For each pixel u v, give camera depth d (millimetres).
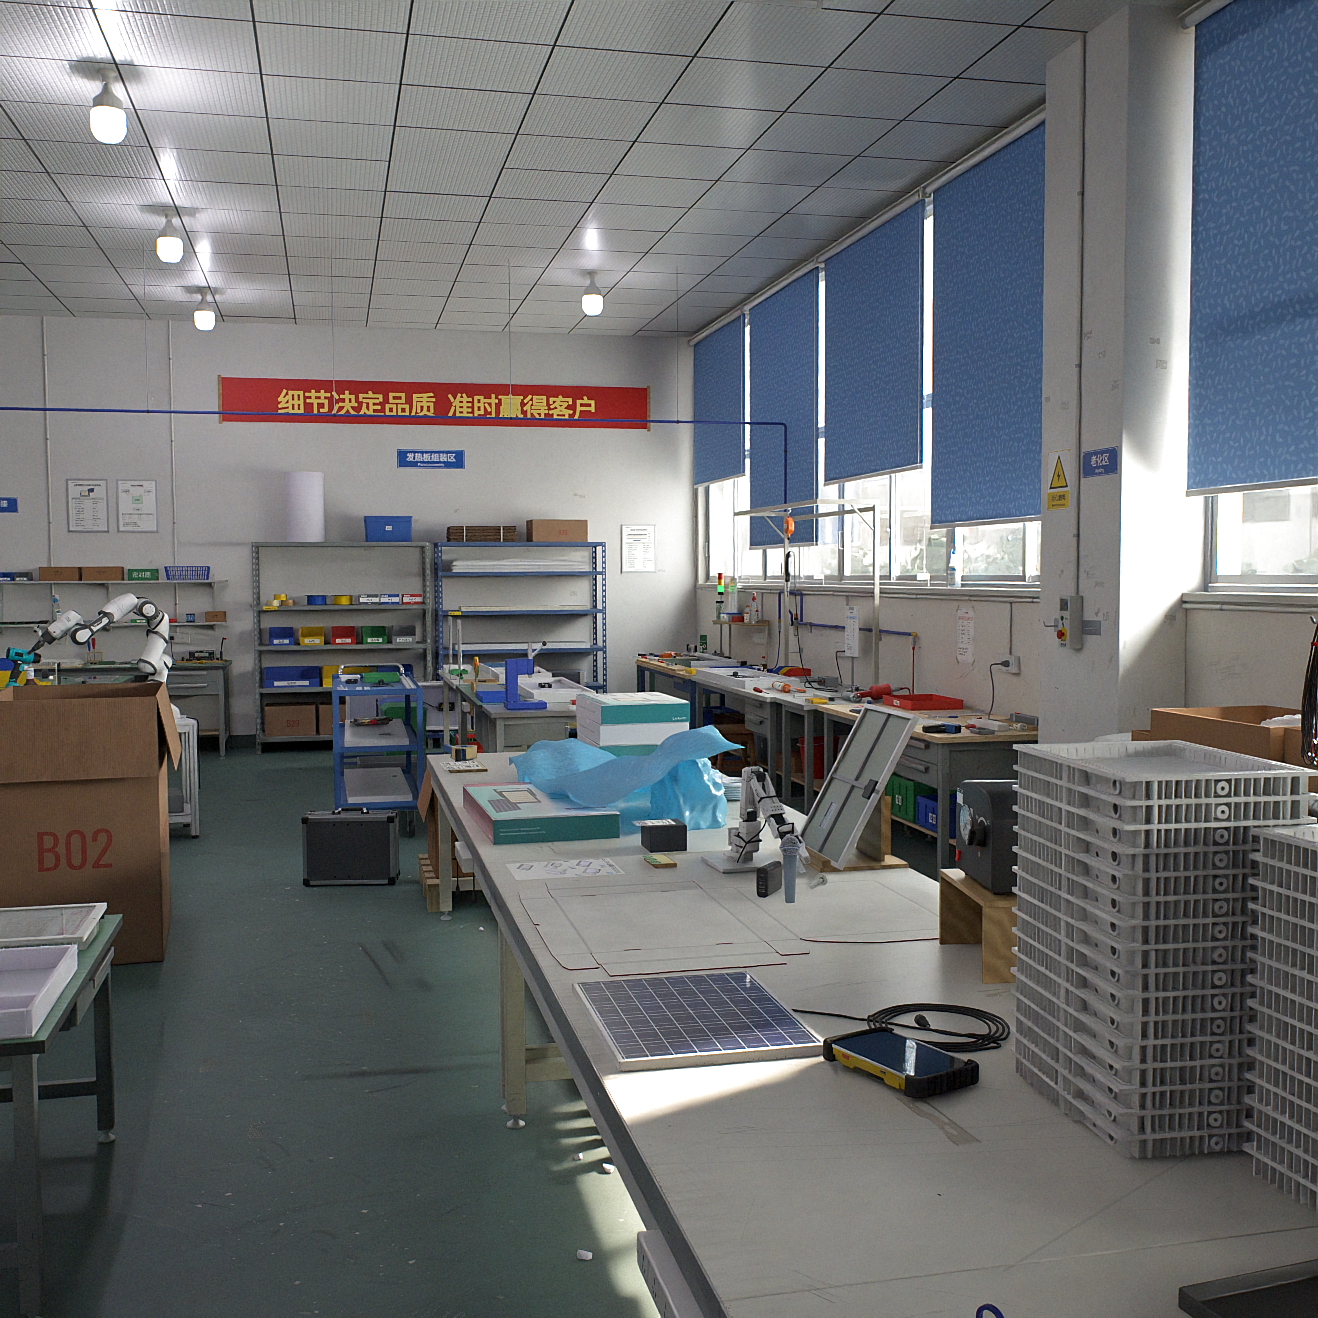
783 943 2991
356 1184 3493
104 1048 3743
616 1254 3126
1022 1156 1900
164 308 11508
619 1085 2173
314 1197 3422
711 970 2801
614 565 13046
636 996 2578
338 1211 3346
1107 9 5498
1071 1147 1929
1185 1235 1672
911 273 8102
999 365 7064
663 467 13095
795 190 8071
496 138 7076
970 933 2989
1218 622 5450
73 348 11891
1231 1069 1897
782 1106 2083
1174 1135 1878
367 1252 3142
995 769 6400
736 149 7281
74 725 5358
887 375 8478
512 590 12847
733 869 3714
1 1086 3708
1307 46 4815
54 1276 3042
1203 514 5641
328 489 12428
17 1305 2921
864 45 5857
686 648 13248
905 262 8183
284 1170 3578
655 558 13120
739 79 6253
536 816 4139
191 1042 4566
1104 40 5610
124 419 12015
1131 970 1853
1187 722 4606
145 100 6485
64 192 8028
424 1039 4583
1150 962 1859
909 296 8136
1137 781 1854
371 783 8533
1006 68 6134
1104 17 5577
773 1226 1700
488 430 12712
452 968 5410
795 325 10122
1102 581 5702
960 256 7474
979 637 7464
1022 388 6835
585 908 3314
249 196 8133
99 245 9310
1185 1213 1729
